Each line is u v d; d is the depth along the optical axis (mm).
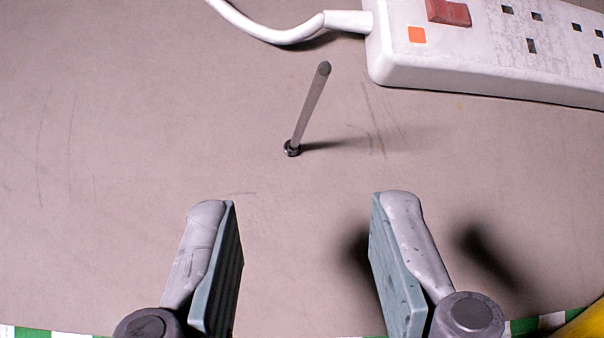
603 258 215
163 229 187
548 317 200
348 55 220
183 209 190
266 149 202
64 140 190
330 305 189
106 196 187
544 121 230
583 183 224
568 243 214
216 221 107
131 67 203
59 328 169
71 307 172
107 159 191
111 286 178
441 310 77
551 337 183
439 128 218
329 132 209
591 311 188
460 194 211
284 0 224
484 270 203
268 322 184
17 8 202
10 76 193
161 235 186
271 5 222
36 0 205
